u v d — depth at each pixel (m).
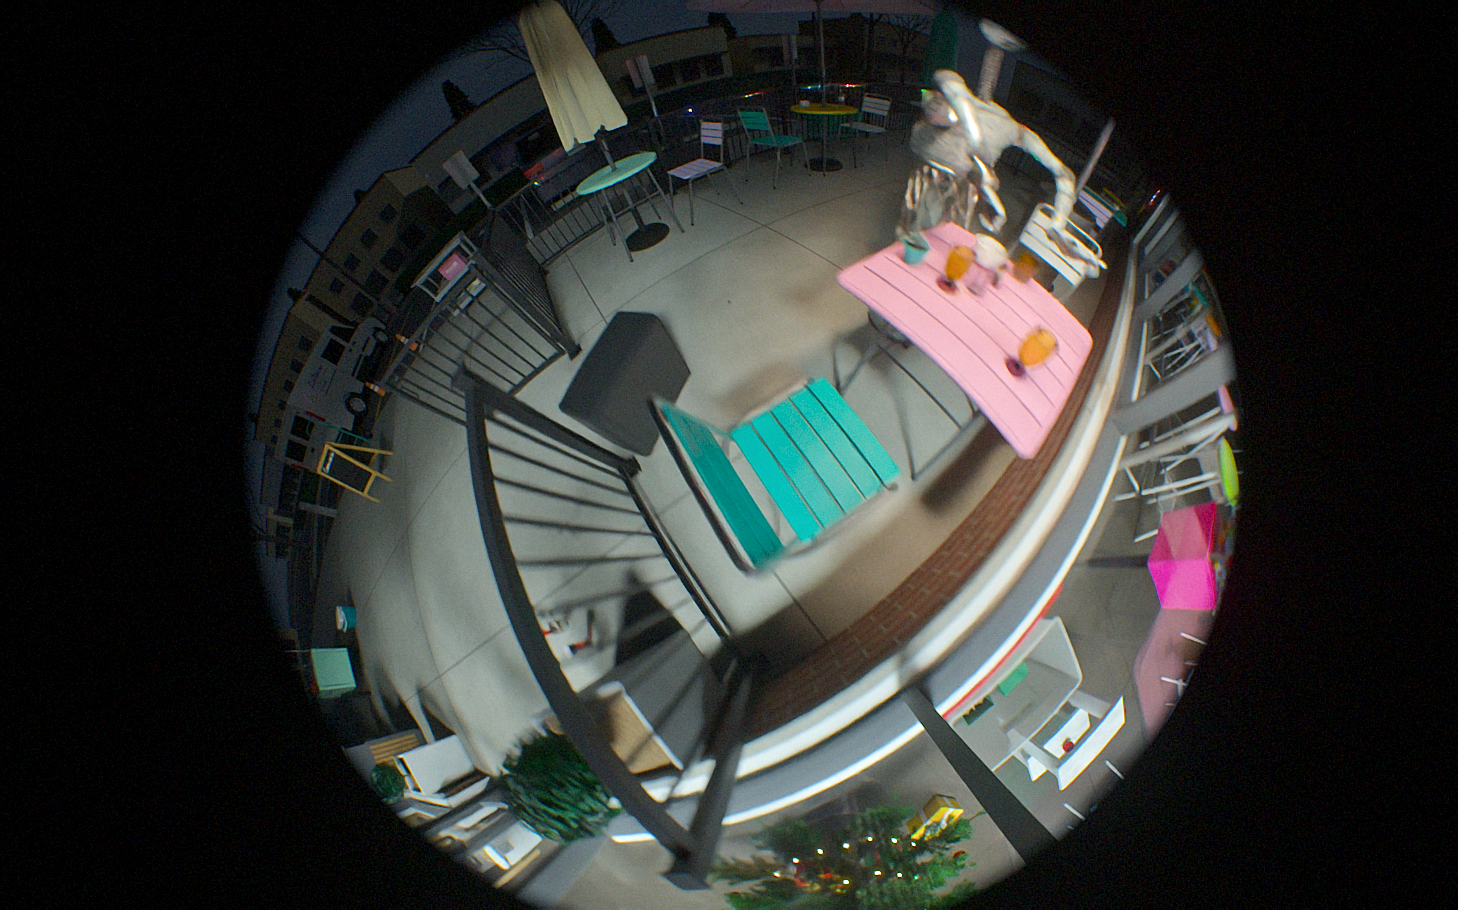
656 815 0.210
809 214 1.882
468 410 0.493
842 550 1.126
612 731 0.577
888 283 0.651
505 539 0.398
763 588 1.130
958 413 1.209
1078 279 0.641
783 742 0.552
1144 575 0.639
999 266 0.546
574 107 0.811
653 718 0.573
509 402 0.646
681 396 1.478
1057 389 0.476
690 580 1.085
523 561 0.421
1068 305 1.270
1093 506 0.540
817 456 0.811
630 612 1.174
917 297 0.617
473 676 1.138
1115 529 0.808
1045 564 0.542
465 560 1.415
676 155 2.068
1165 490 0.708
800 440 0.834
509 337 2.049
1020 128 0.289
